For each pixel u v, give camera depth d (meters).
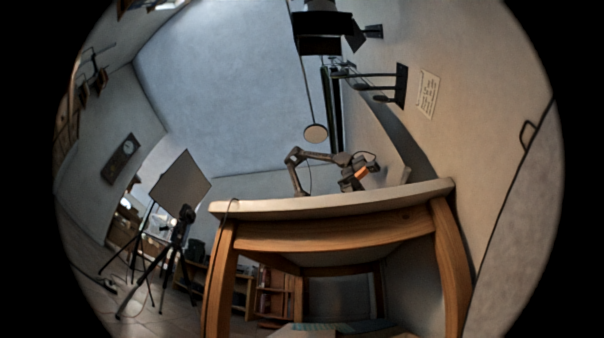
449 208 0.307
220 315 0.234
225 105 2.071
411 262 0.558
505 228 0.103
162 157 2.855
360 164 0.597
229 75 1.733
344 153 0.687
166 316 0.412
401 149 0.667
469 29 0.103
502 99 0.105
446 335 0.108
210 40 1.314
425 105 0.404
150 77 1.435
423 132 0.456
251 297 1.279
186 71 1.564
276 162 2.974
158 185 0.807
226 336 0.209
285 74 1.784
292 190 2.711
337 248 0.340
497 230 0.125
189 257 1.658
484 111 0.168
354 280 1.556
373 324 0.587
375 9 0.457
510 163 0.114
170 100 1.855
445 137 0.337
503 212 0.119
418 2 0.196
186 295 1.270
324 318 1.275
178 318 0.492
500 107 0.118
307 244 0.360
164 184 0.862
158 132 2.091
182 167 1.024
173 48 1.232
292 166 0.952
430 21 0.208
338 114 1.686
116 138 1.126
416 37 0.309
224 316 0.245
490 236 0.141
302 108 2.157
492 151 0.165
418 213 0.346
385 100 0.565
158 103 1.840
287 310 1.025
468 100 0.210
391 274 0.804
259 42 1.446
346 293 1.462
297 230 0.391
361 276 1.570
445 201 0.323
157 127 2.056
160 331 0.208
